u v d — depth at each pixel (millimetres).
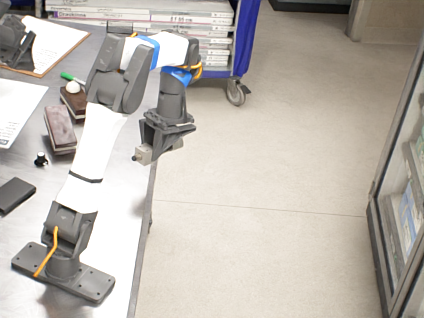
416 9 4398
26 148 1661
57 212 1280
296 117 3603
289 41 4322
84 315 1278
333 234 2891
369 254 2820
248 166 3199
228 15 3388
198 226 2819
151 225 2786
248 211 2938
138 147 1532
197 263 2648
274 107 3655
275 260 2718
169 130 1505
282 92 3795
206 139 3331
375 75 4105
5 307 1269
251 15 3300
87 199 1269
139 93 1268
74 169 1270
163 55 1359
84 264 1365
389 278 2463
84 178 1262
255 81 3854
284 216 2943
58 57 2025
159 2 3364
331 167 3281
